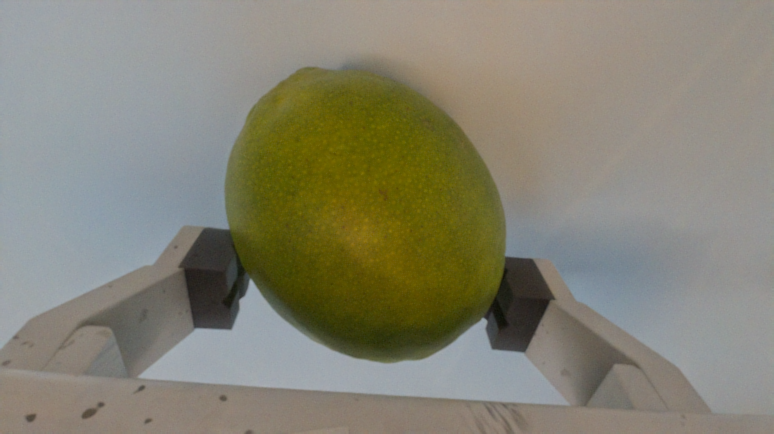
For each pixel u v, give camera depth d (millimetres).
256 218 65
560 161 109
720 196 110
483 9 94
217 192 122
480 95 103
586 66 98
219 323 86
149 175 121
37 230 134
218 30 101
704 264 120
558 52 97
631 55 96
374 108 65
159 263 78
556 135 106
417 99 72
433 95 104
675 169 108
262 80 106
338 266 62
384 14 97
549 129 106
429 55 100
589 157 108
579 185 112
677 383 67
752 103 99
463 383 150
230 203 72
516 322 88
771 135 102
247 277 97
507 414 50
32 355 56
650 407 62
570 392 83
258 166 65
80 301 66
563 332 82
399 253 63
